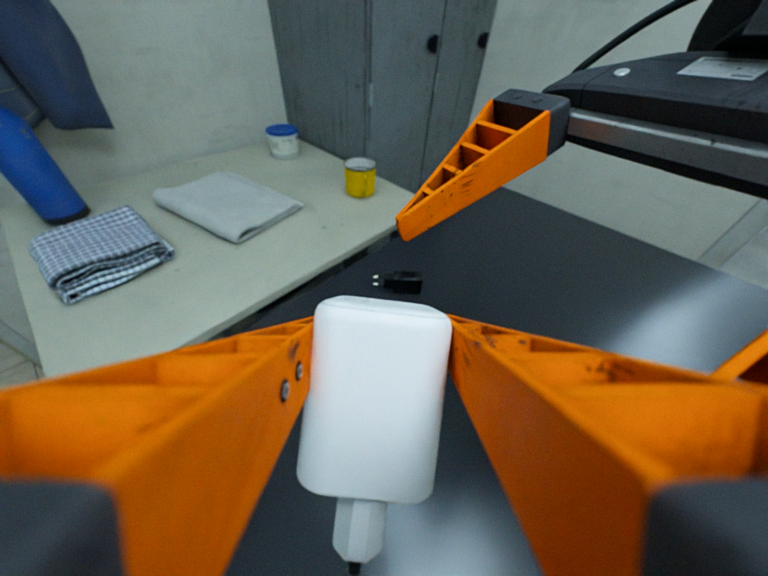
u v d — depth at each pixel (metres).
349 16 0.729
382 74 0.798
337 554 0.276
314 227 0.706
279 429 0.056
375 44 0.737
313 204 0.781
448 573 0.271
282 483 0.313
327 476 0.075
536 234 0.676
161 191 0.720
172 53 0.804
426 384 0.075
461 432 0.359
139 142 0.850
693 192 0.892
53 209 0.635
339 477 0.075
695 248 0.951
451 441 0.351
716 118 0.099
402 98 0.897
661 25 0.781
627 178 0.984
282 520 0.292
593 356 0.054
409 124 0.980
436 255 0.603
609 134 0.126
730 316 0.521
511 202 0.778
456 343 0.079
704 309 0.530
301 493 0.308
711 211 0.885
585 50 0.904
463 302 0.513
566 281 0.566
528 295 0.533
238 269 0.589
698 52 0.116
